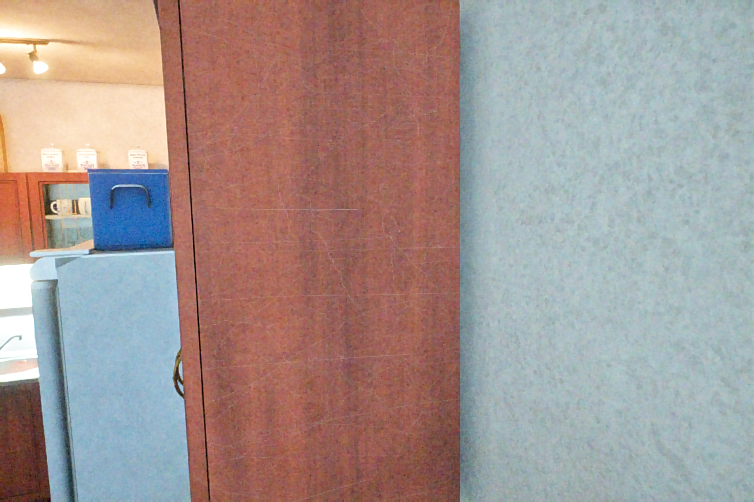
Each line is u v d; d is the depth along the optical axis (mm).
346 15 523
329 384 558
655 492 373
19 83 3140
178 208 489
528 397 517
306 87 517
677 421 352
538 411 502
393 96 549
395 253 569
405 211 567
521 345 523
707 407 330
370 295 564
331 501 573
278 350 535
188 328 504
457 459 624
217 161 495
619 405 402
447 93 570
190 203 493
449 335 603
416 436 602
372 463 586
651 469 376
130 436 1265
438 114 569
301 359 544
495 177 551
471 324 620
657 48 351
